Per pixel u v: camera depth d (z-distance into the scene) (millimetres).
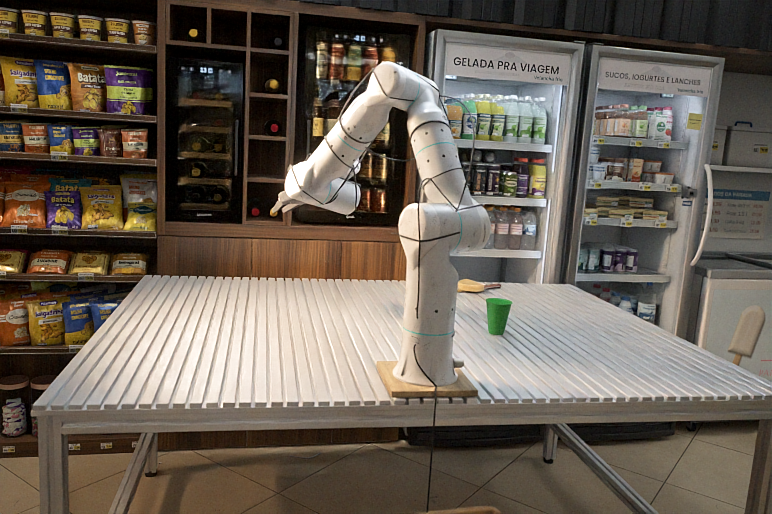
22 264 2712
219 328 1955
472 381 1638
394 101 1642
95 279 2726
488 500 2678
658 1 3067
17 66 2566
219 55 2909
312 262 2903
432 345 1540
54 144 2629
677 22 3062
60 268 2719
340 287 2596
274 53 2721
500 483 2820
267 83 2861
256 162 3103
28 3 2867
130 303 2195
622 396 1599
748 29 3188
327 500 2605
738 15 3121
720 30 3114
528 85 3375
